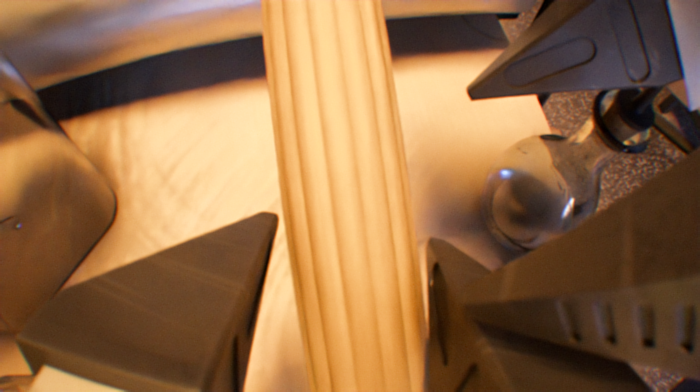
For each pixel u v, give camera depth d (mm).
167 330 50
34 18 207
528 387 50
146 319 51
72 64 238
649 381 1087
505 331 64
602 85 99
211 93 316
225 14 242
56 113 304
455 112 321
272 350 253
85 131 299
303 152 84
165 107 310
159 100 312
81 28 219
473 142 312
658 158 1383
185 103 312
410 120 316
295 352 254
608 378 53
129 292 56
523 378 52
